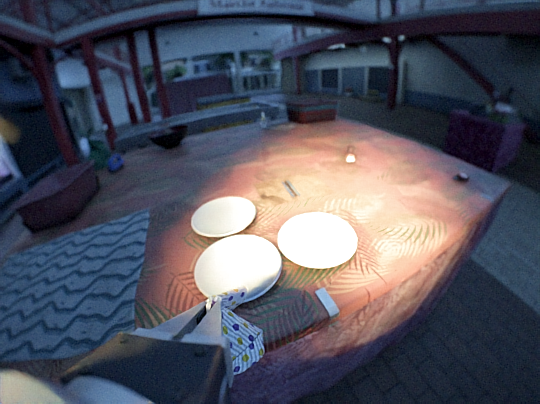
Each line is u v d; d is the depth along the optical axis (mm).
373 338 575
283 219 518
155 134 1263
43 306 296
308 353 393
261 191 644
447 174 661
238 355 171
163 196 680
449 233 406
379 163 771
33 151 3913
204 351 81
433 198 535
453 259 553
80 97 12432
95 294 339
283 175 731
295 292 341
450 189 569
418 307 691
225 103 4076
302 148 969
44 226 551
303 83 19674
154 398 51
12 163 3083
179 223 538
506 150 2363
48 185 694
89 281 367
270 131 1310
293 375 462
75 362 217
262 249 424
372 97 10908
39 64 3150
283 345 285
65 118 5649
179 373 66
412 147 932
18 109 3100
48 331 251
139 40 12587
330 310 304
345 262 385
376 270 358
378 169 724
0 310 261
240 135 1290
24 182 3434
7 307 273
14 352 196
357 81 12991
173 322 129
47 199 506
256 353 181
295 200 584
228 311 193
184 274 389
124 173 950
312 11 5887
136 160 1121
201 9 4823
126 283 367
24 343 217
